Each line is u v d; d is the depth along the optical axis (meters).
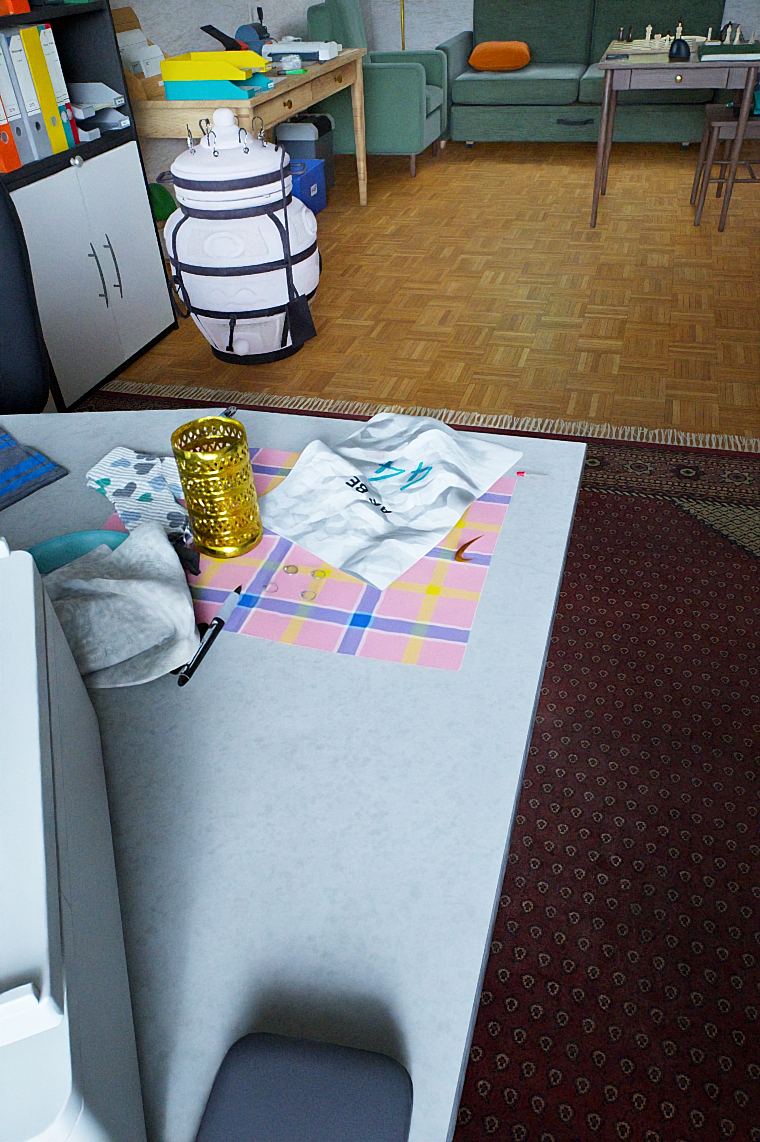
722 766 1.479
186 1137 0.417
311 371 2.904
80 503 0.892
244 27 4.005
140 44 3.286
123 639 0.686
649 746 1.522
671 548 1.986
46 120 2.433
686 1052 1.114
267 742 0.616
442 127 5.262
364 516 0.819
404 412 2.625
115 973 0.437
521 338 3.034
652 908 1.276
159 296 3.120
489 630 0.700
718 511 2.096
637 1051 1.118
